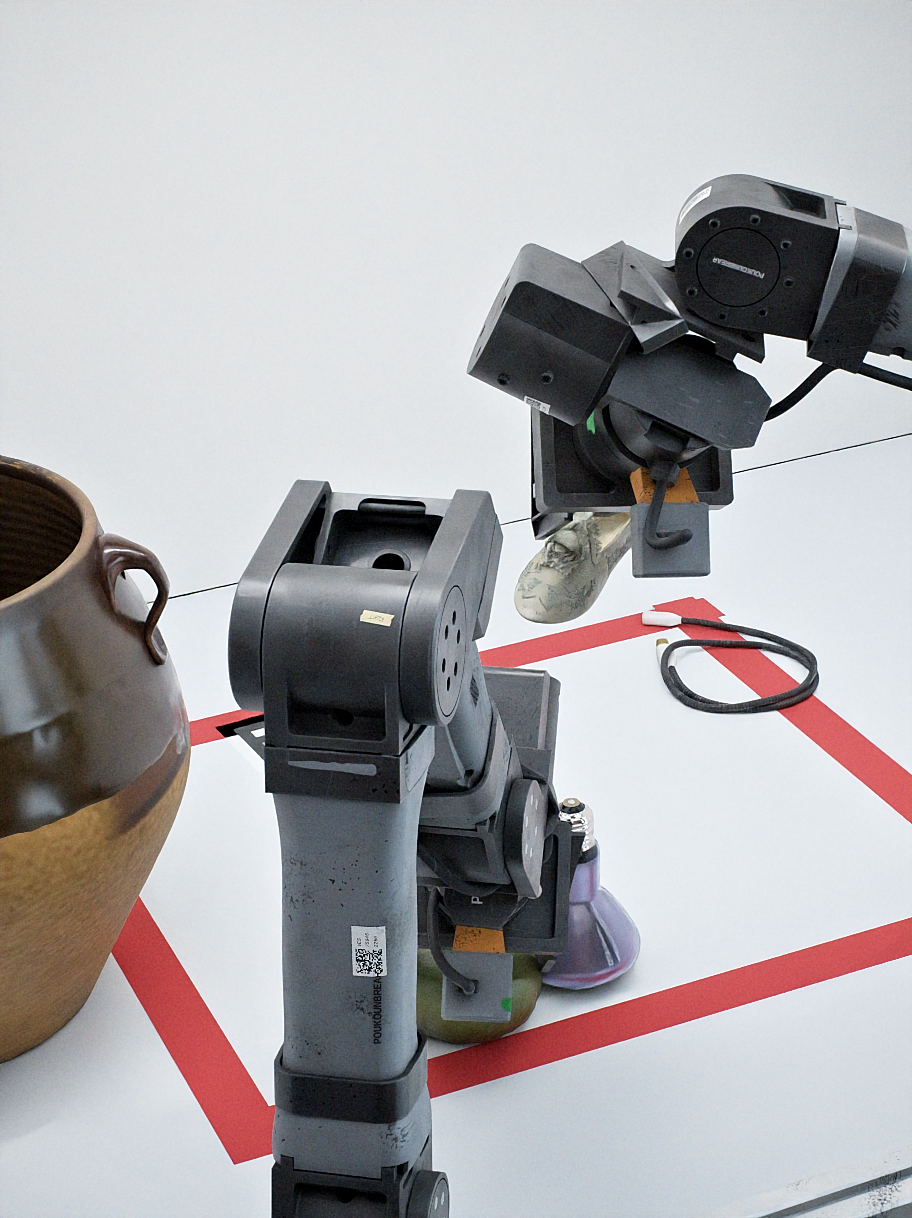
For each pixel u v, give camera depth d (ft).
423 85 6.709
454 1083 5.071
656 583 6.957
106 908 4.999
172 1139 4.950
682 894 5.630
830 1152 4.850
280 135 6.603
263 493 6.974
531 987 5.152
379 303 6.897
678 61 6.982
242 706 3.663
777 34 7.073
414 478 7.145
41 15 6.240
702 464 4.615
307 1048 3.764
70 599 4.845
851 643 6.619
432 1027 5.131
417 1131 3.827
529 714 4.604
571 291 4.191
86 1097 5.074
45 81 6.305
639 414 4.222
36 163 6.374
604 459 4.485
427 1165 3.946
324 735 3.617
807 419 7.604
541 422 4.527
